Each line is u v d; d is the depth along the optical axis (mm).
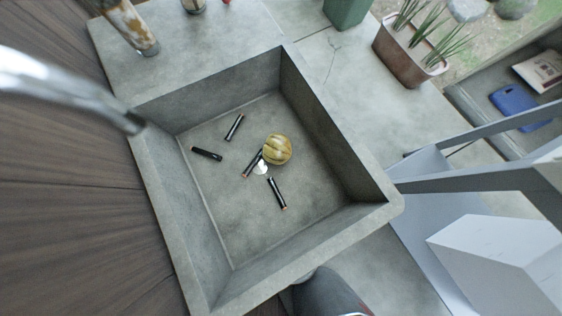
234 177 504
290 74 454
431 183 463
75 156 248
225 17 447
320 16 1434
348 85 1277
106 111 105
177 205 349
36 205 184
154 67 408
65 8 420
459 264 694
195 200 439
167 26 438
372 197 378
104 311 192
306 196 492
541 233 575
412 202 844
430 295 955
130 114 120
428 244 793
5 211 163
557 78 1162
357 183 408
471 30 1849
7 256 152
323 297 640
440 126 1201
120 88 393
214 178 502
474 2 1889
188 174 481
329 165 508
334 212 467
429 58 1126
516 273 527
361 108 1231
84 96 94
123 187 298
